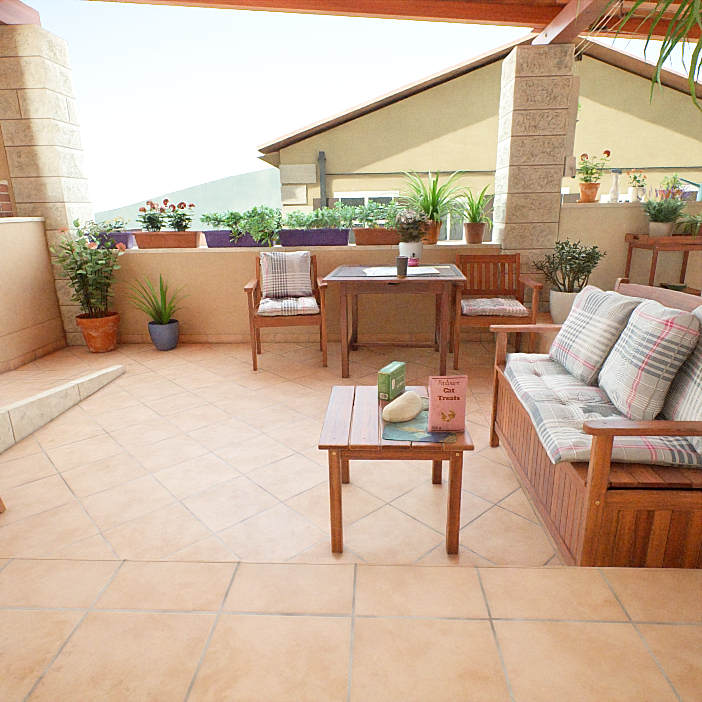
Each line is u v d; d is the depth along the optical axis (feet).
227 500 7.117
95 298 14.330
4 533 6.475
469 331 15.167
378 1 12.818
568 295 12.245
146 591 4.155
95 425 9.715
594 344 6.500
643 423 4.394
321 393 11.173
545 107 13.167
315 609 3.935
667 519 4.641
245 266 14.947
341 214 14.895
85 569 4.426
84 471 7.992
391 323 15.215
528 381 6.811
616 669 3.380
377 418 6.144
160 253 14.962
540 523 6.471
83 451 8.664
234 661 3.495
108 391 11.552
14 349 13.381
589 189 13.829
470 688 3.267
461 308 13.073
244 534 6.363
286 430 9.336
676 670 3.365
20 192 14.396
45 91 13.651
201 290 15.216
